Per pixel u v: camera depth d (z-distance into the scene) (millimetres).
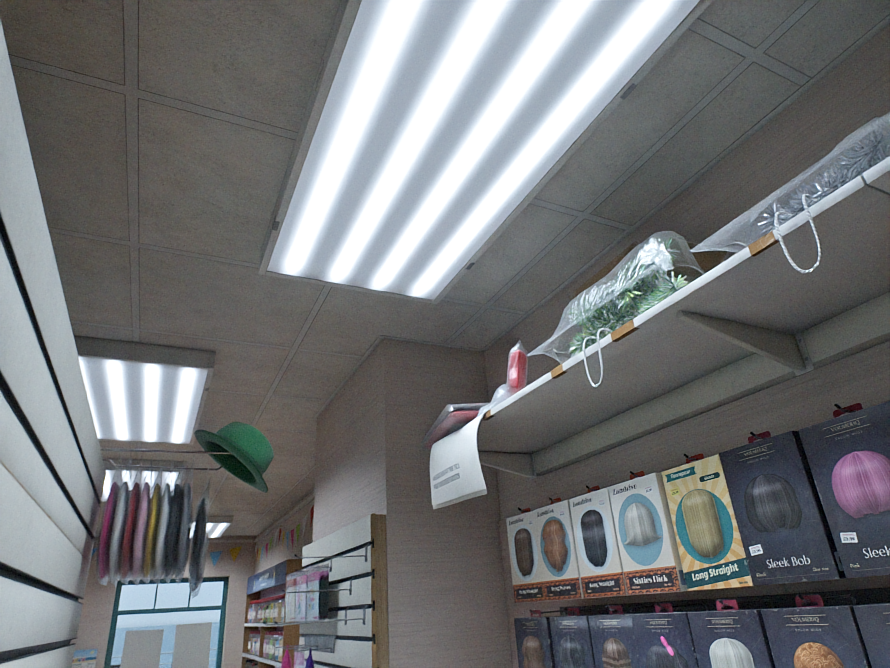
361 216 1514
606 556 1443
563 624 1565
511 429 1739
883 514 903
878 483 916
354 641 1994
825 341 1152
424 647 1920
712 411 1430
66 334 863
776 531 1051
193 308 2042
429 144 1294
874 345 1102
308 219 1510
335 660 2158
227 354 2412
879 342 1089
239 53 1134
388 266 1742
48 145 1312
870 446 935
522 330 2295
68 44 1088
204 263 1791
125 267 1781
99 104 1219
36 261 642
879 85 1163
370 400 2405
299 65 1169
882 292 1062
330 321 2203
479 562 2134
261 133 1327
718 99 1323
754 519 1093
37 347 703
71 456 1064
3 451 620
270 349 2396
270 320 2163
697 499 1229
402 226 1565
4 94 470
